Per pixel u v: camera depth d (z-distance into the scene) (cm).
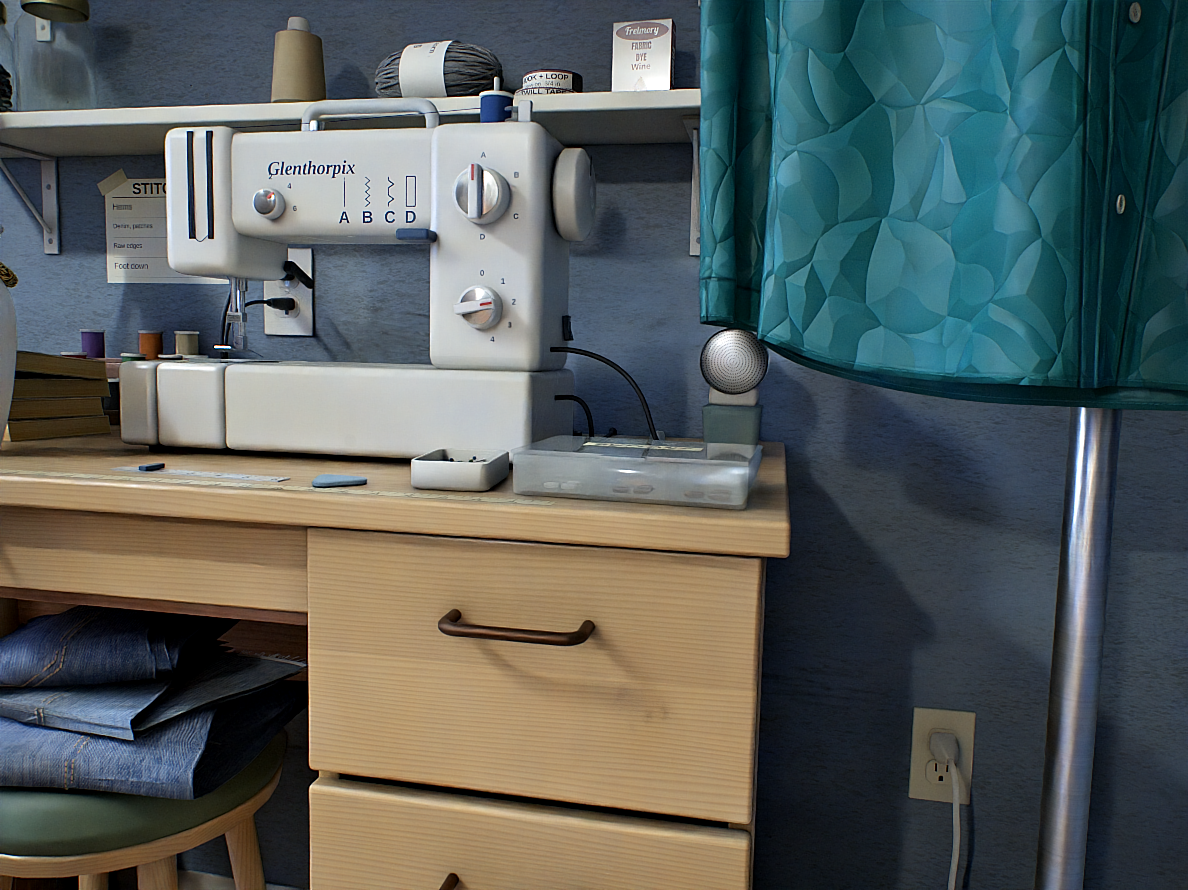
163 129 108.5
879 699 111.2
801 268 60.8
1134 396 57.9
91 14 124.2
